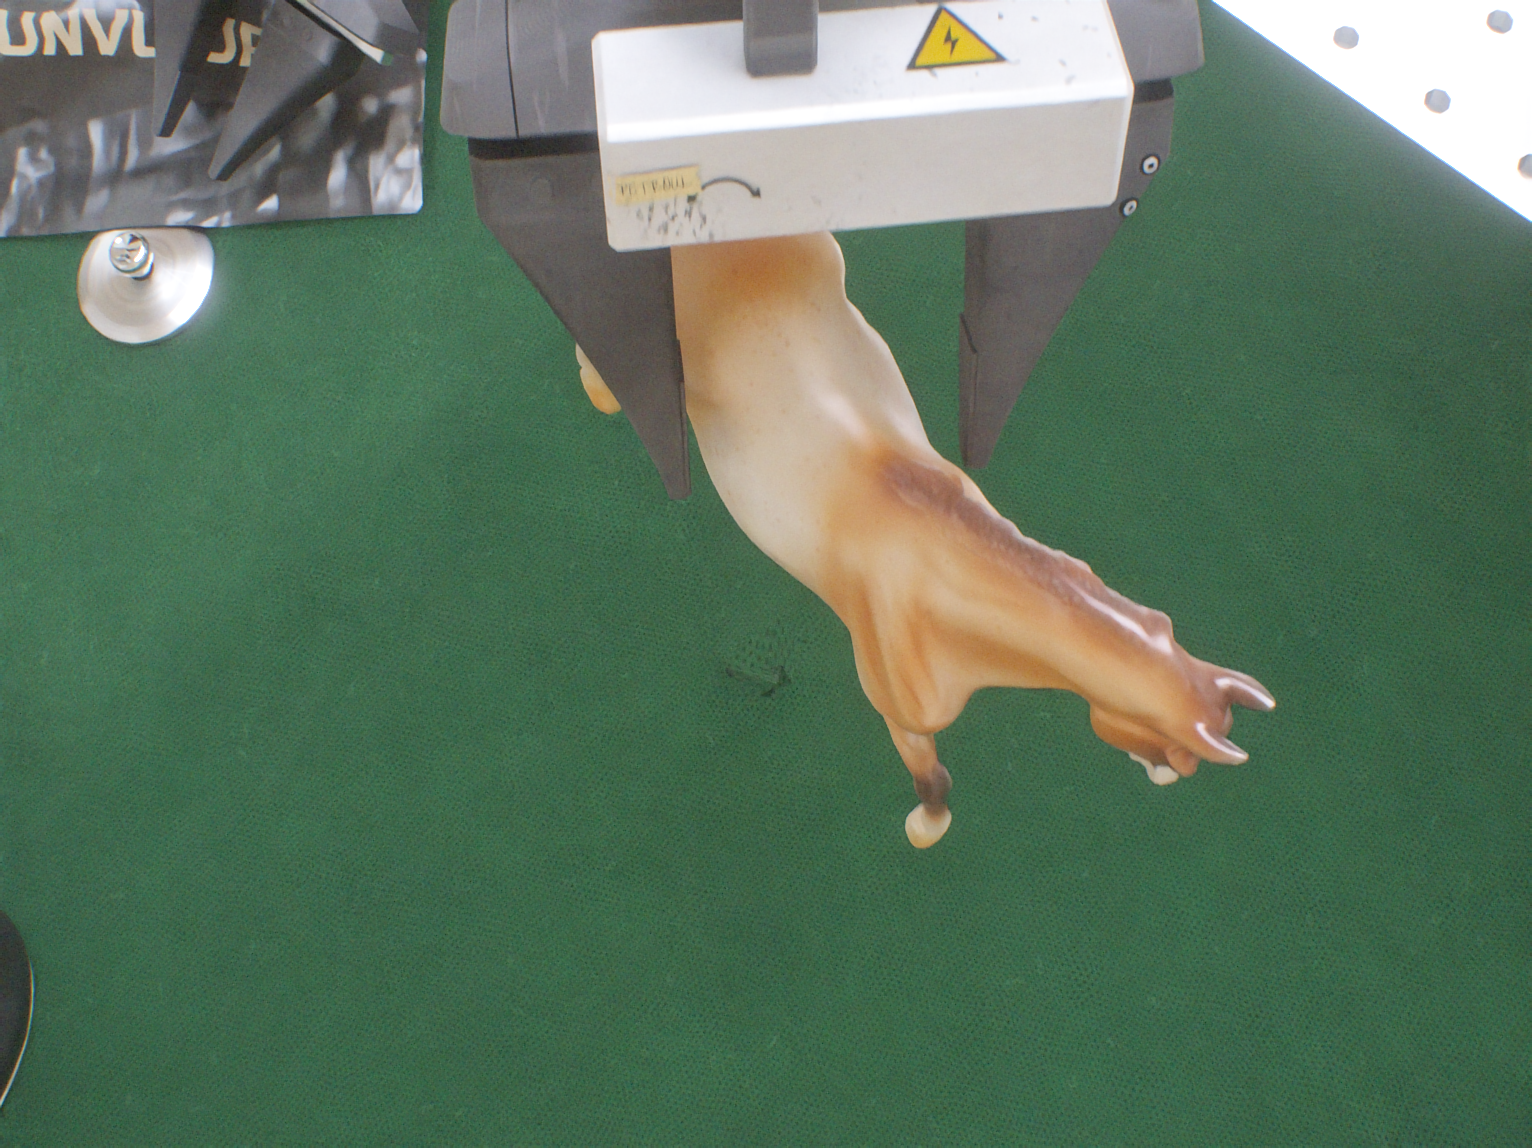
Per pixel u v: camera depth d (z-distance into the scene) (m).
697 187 0.320
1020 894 0.786
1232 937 0.772
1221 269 0.869
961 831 0.796
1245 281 0.866
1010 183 0.328
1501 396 0.837
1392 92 0.892
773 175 0.320
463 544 0.859
